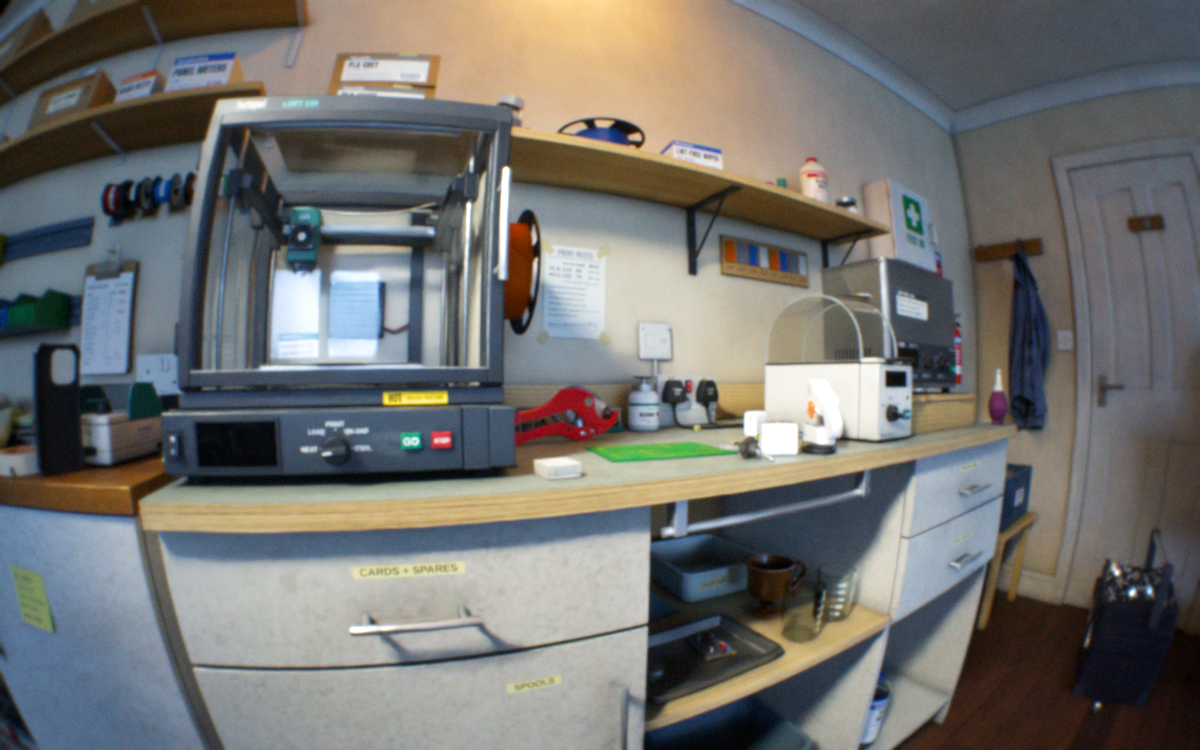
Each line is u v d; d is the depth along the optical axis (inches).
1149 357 44.88
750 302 52.89
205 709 15.65
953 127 75.63
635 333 47.10
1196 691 17.09
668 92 47.90
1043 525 64.16
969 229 77.55
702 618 32.32
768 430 25.54
